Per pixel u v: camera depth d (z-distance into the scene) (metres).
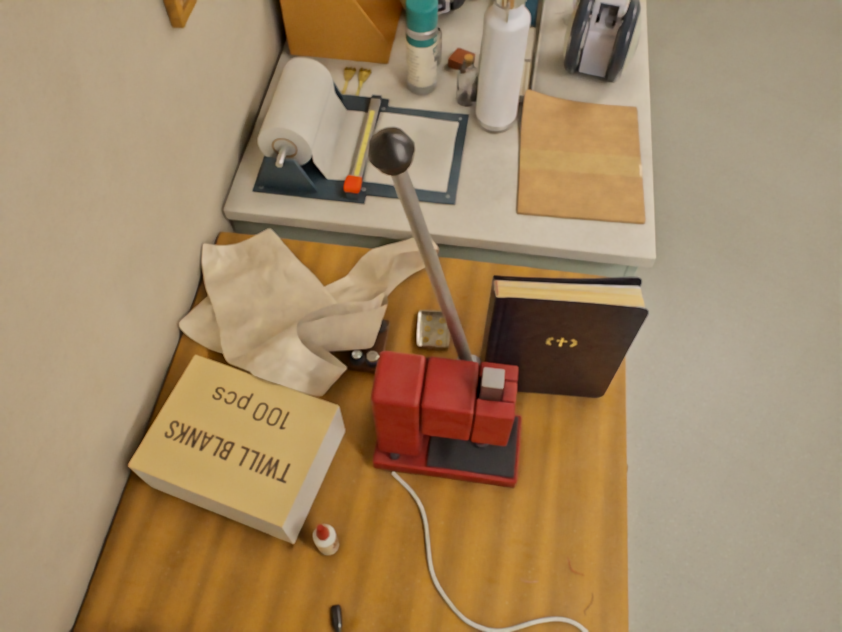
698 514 1.816
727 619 1.685
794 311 2.136
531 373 0.986
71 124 0.751
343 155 1.257
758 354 2.059
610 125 1.295
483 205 1.202
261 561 0.916
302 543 0.928
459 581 0.902
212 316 1.103
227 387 0.948
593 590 0.896
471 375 0.830
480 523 0.941
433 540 0.929
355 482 0.970
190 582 0.903
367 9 1.476
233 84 1.191
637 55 1.403
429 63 1.286
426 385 0.825
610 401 1.033
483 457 0.958
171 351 1.073
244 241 1.184
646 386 2.006
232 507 0.864
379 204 1.204
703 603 1.704
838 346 2.072
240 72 1.216
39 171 0.707
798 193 2.380
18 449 0.728
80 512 0.865
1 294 0.673
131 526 0.940
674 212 2.339
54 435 0.790
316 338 1.005
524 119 1.295
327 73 1.240
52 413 0.781
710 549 1.770
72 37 0.734
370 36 1.342
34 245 0.714
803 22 2.853
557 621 0.877
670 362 2.046
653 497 1.839
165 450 0.902
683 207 2.350
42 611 0.809
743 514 1.816
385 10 1.474
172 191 1.010
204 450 0.902
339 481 0.971
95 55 0.780
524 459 0.987
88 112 0.779
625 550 0.922
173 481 0.880
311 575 0.907
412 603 0.889
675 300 2.158
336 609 0.876
